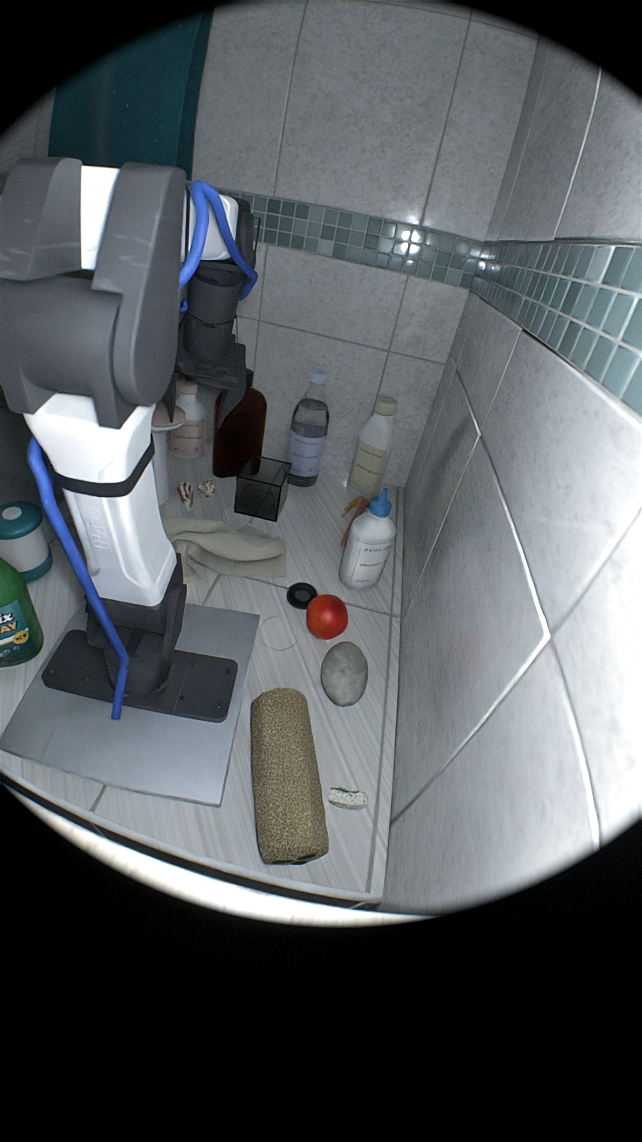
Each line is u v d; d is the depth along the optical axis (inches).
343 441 33.59
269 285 28.65
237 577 22.80
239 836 12.44
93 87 21.05
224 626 19.48
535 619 8.55
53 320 7.14
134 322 7.25
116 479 9.66
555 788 6.03
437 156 23.43
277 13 20.30
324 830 11.72
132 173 7.05
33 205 6.91
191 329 18.33
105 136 22.33
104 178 7.86
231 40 21.43
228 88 22.96
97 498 9.95
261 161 24.90
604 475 7.40
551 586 8.28
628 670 5.40
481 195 24.02
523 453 11.58
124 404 8.40
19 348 7.23
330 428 33.21
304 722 14.76
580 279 10.30
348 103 22.64
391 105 22.37
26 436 34.82
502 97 21.18
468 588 13.28
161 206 7.16
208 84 22.94
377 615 22.43
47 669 15.19
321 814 12.12
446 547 17.20
